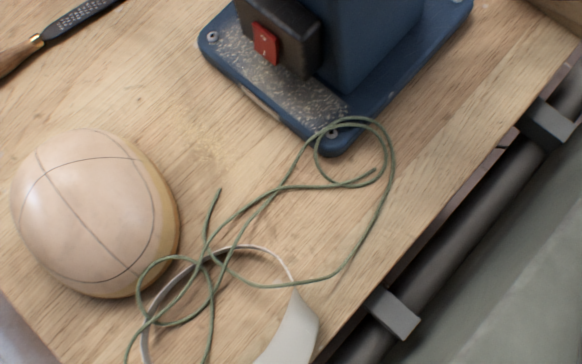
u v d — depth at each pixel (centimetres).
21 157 57.0
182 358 50.1
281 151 55.4
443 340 47.5
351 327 126.3
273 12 43.0
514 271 43.7
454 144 54.5
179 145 56.3
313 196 53.8
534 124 58.9
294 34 42.4
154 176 51.5
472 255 69.6
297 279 51.5
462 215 60.5
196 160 55.7
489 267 54.0
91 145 47.8
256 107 57.0
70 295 52.4
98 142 48.5
